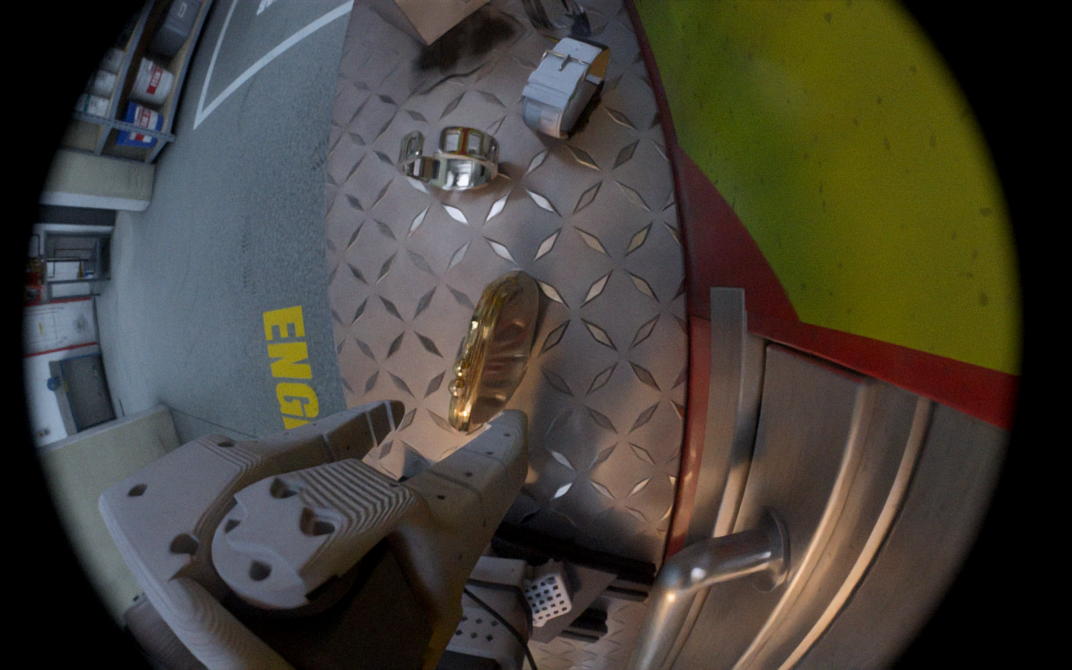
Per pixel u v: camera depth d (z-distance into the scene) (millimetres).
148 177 1068
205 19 869
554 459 225
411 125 207
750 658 71
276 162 858
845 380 61
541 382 218
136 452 985
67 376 1481
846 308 53
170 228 1078
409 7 143
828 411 68
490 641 104
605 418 215
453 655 99
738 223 112
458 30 187
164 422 1279
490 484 61
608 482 221
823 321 64
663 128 180
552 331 212
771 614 68
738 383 122
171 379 1259
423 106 203
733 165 104
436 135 205
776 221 83
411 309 227
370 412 95
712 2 67
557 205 200
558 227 202
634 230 194
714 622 112
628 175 189
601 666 265
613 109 183
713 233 140
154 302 1216
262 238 908
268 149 859
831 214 54
